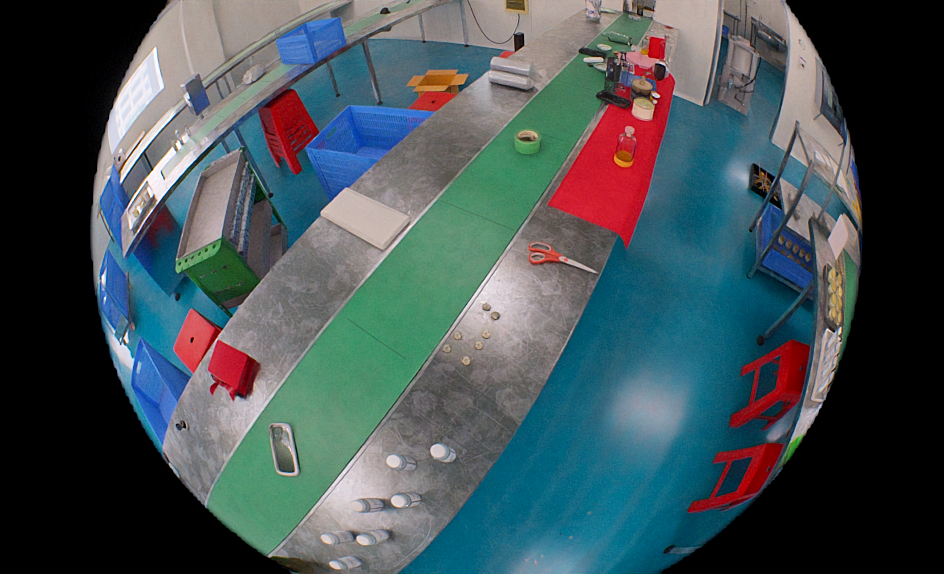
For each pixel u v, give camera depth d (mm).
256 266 1690
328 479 653
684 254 1885
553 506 1128
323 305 994
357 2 4357
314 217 2335
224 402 771
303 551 459
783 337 1387
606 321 1691
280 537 475
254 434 714
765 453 671
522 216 1147
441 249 1091
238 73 4554
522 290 980
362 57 4234
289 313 981
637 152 1312
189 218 1366
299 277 1066
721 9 2059
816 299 776
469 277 1020
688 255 1877
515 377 825
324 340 917
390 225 1146
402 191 1272
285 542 466
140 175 3313
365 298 999
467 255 1069
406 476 672
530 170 1282
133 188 3209
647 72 1790
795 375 851
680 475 1088
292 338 925
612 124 1446
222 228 1245
